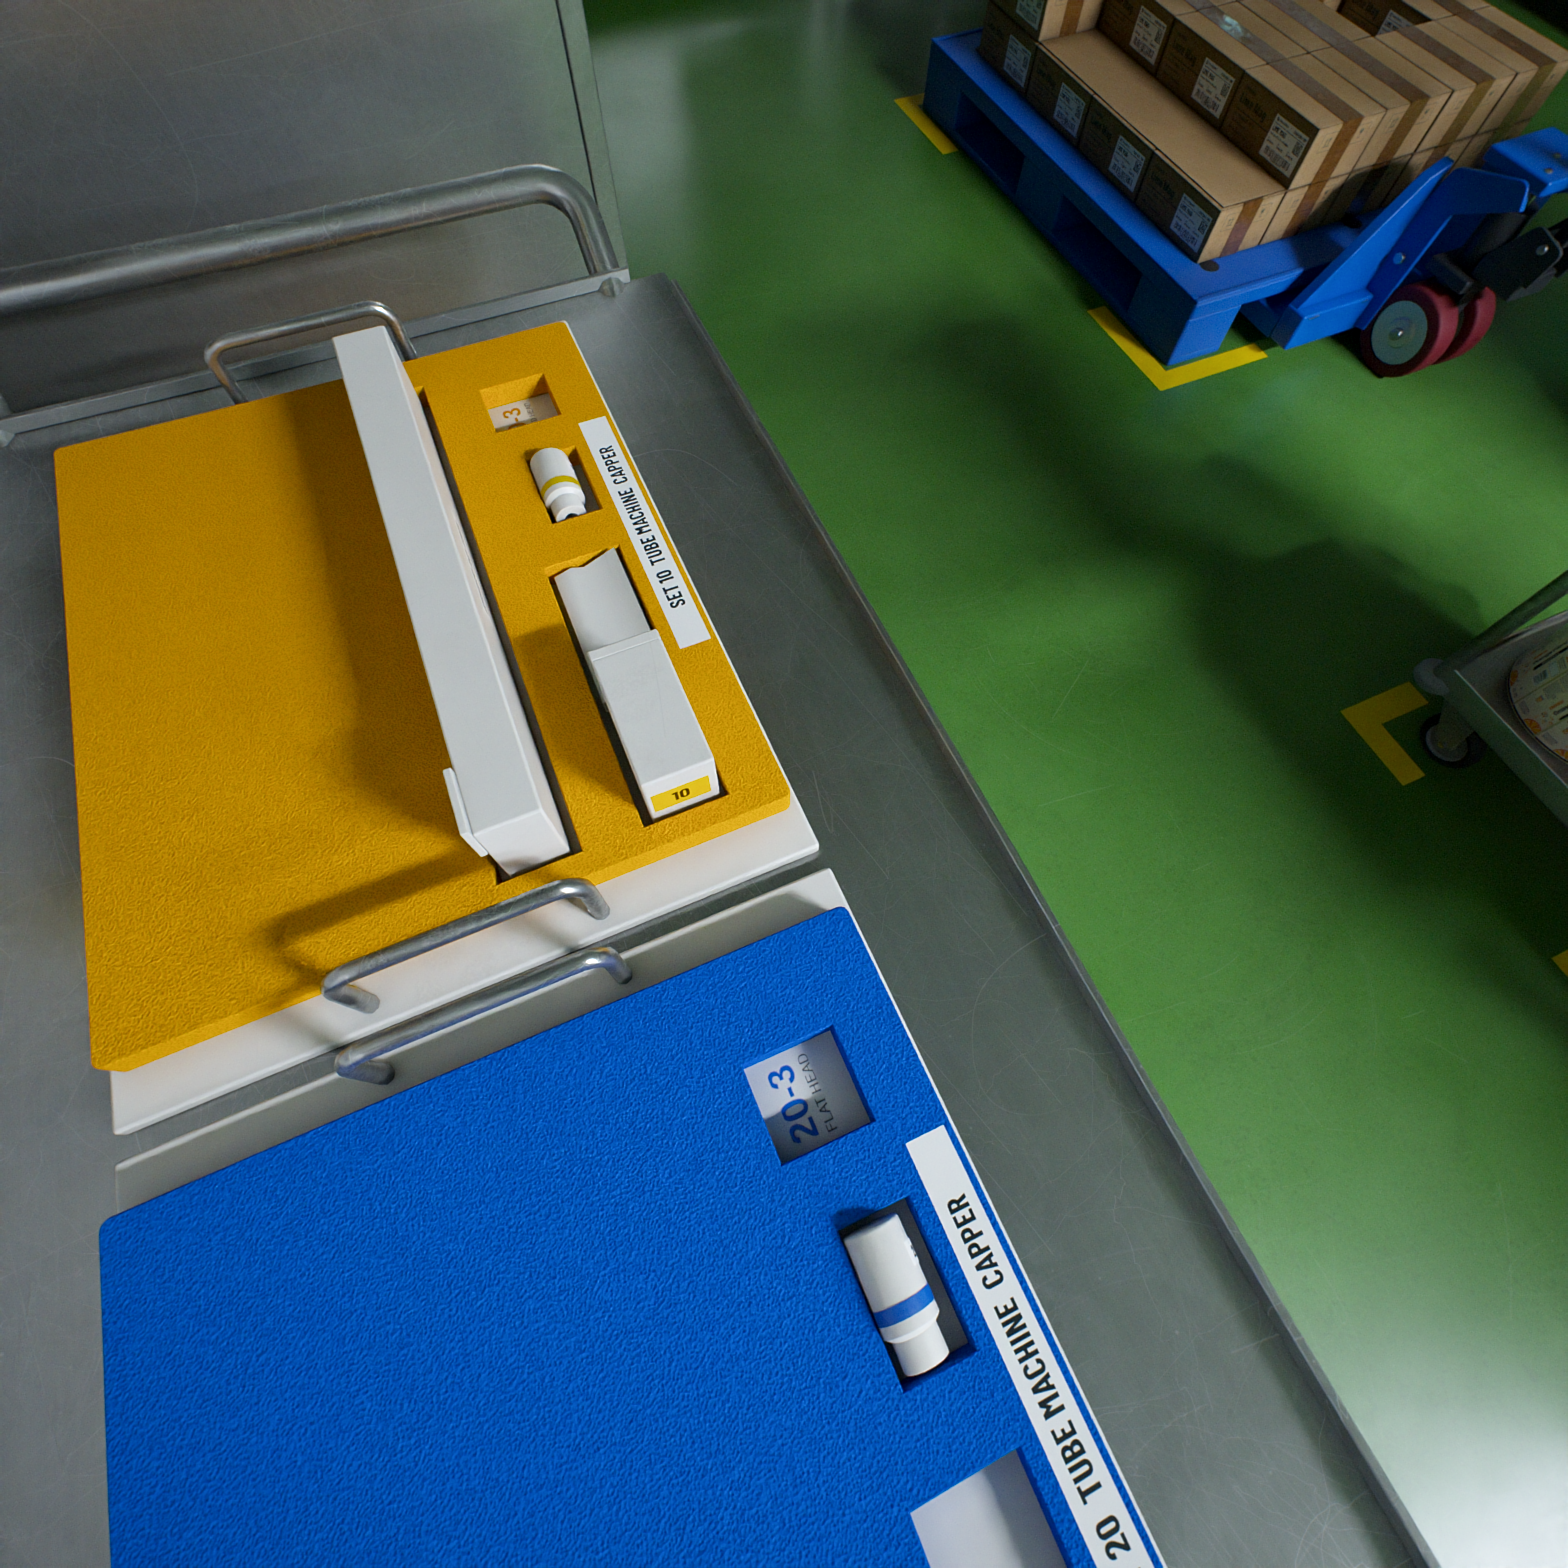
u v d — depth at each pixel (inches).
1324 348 73.70
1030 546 62.80
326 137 22.32
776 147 87.00
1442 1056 46.49
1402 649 59.04
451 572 14.24
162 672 15.23
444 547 14.48
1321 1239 42.35
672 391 20.02
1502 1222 42.86
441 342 20.73
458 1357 10.64
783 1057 12.88
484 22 21.67
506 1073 12.19
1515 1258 42.16
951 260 78.69
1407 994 48.01
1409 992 48.07
